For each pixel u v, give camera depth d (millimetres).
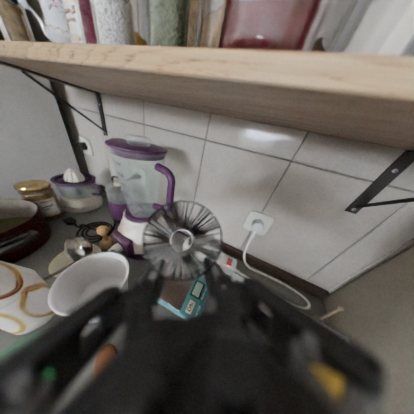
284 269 477
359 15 132
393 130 154
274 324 66
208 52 121
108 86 303
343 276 397
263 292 77
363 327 315
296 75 104
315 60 97
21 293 221
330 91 102
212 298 98
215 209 488
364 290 344
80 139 626
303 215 369
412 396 219
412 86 86
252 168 370
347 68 93
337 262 387
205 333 52
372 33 122
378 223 307
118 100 456
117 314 73
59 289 267
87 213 584
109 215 601
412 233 290
